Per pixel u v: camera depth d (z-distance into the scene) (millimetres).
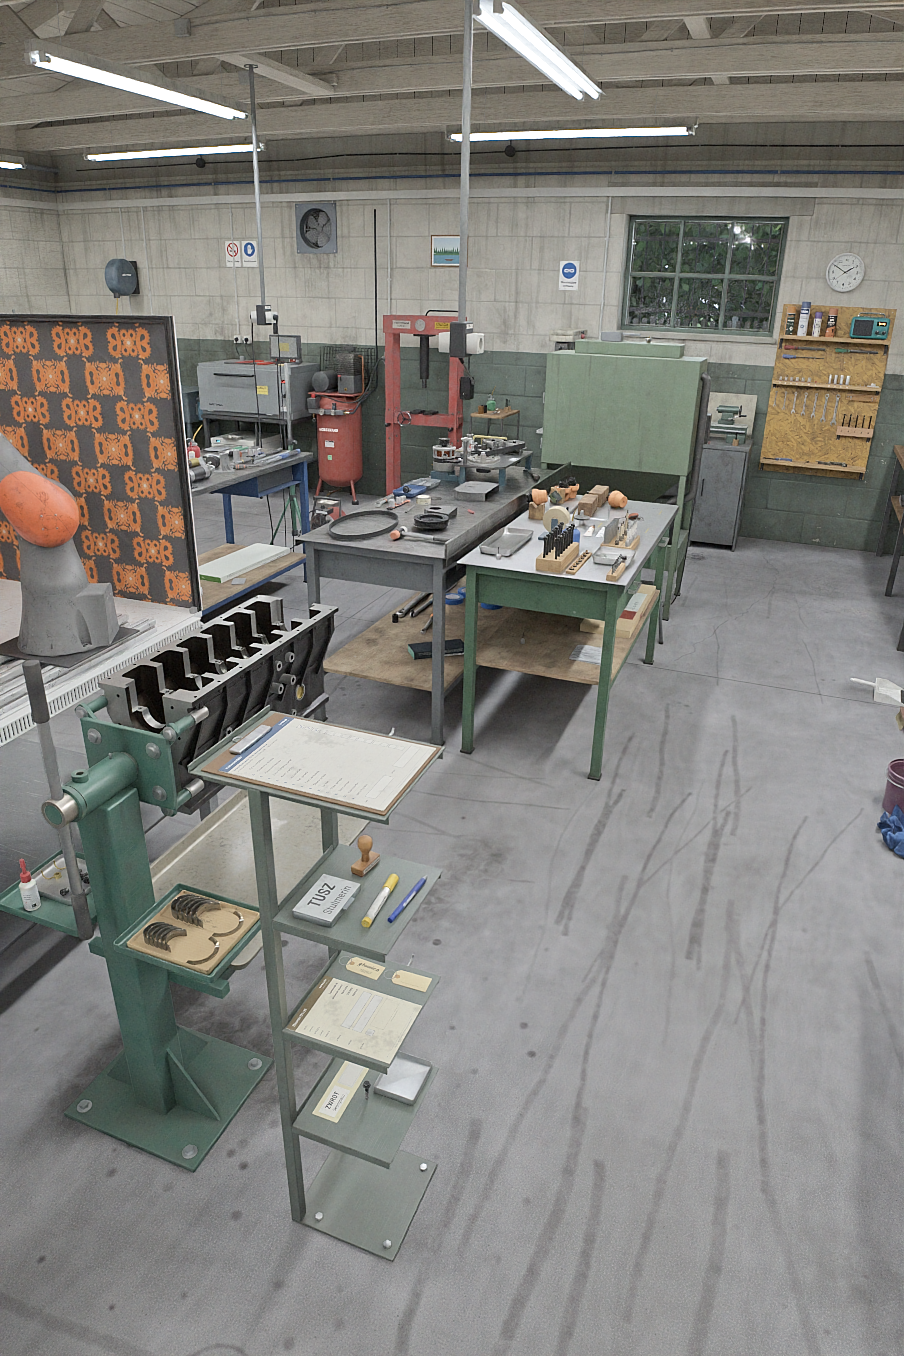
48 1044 2239
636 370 4764
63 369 2563
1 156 6481
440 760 3657
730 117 6018
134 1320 1626
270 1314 1648
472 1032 2320
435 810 3308
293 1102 1676
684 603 5556
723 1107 2110
